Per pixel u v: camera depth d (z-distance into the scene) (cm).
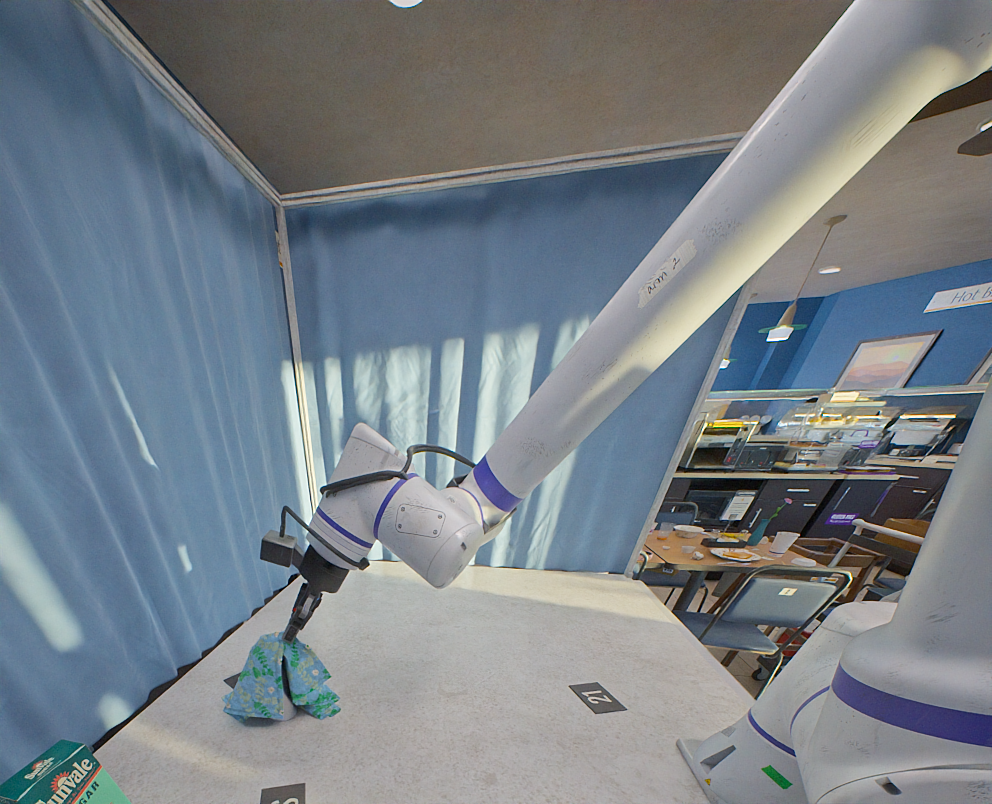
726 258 31.1
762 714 52.0
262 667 65.1
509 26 128.9
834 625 43.8
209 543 94.3
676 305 33.7
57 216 53.6
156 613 82.3
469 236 98.7
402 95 155.8
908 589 28.7
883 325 396.7
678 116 169.2
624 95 157.6
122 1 119.3
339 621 111.3
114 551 68.9
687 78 150.1
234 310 91.5
